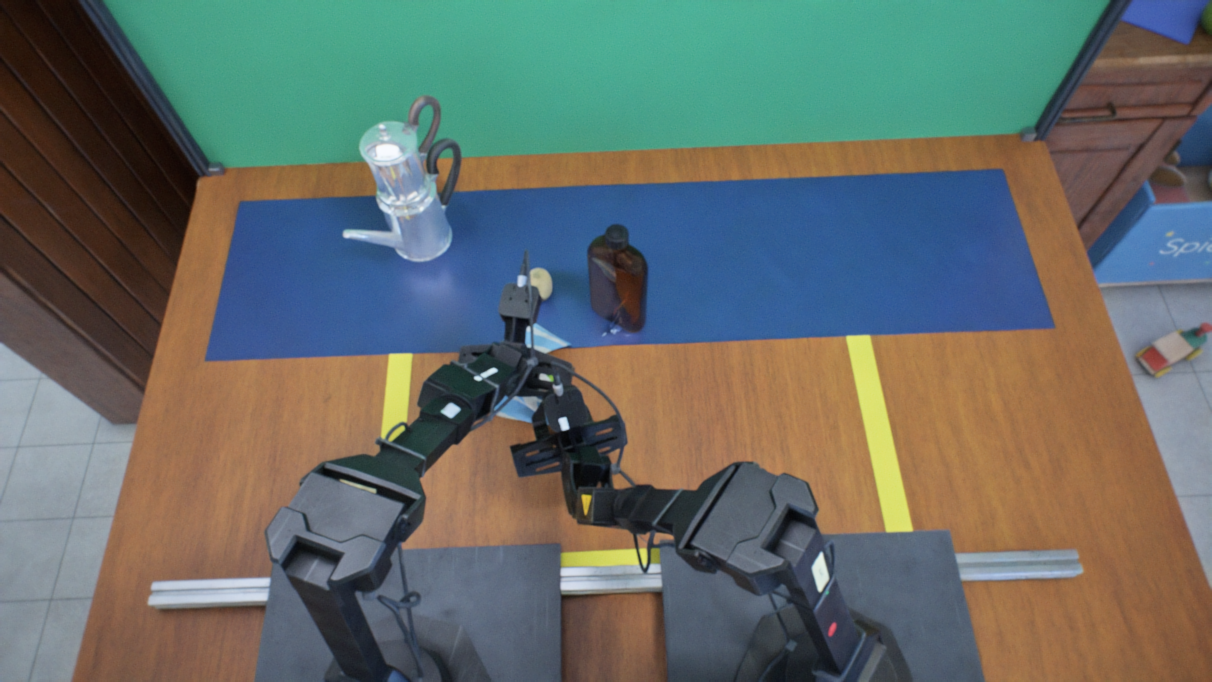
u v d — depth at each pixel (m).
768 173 1.430
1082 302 1.289
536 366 1.087
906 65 1.310
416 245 1.327
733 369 1.253
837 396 1.227
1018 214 1.372
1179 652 1.044
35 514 2.100
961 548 1.115
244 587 1.092
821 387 1.234
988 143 1.446
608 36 1.245
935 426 1.199
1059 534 1.119
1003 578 1.084
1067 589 1.085
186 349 1.301
